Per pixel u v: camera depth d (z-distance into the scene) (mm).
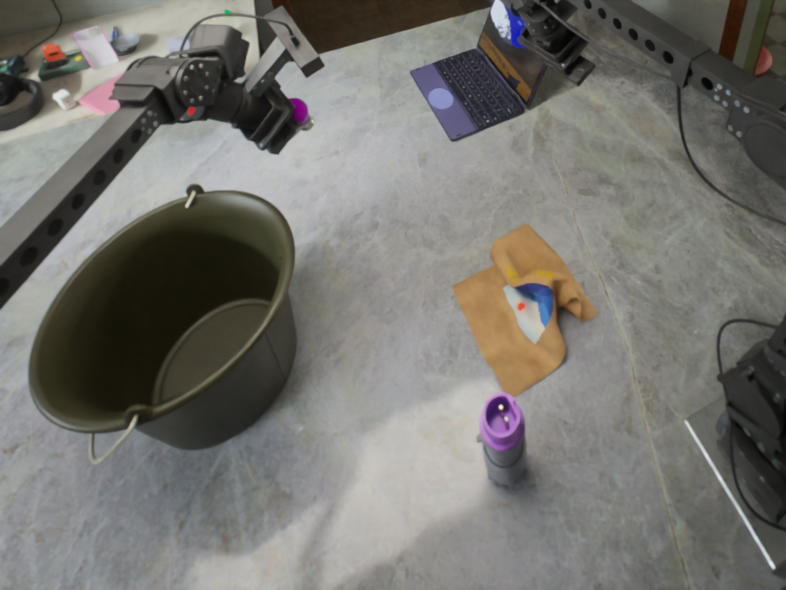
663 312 917
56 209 486
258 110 763
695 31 2107
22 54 1851
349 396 835
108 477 773
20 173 1242
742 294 935
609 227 1057
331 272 1006
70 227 501
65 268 1039
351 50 1569
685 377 835
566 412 804
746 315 906
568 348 877
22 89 1653
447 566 679
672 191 1118
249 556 698
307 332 917
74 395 670
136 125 575
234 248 914
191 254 897
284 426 807
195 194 878
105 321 794
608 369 849
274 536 711
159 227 855
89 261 790
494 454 667
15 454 804
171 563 699
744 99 522
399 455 771
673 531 695
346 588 670
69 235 1099
